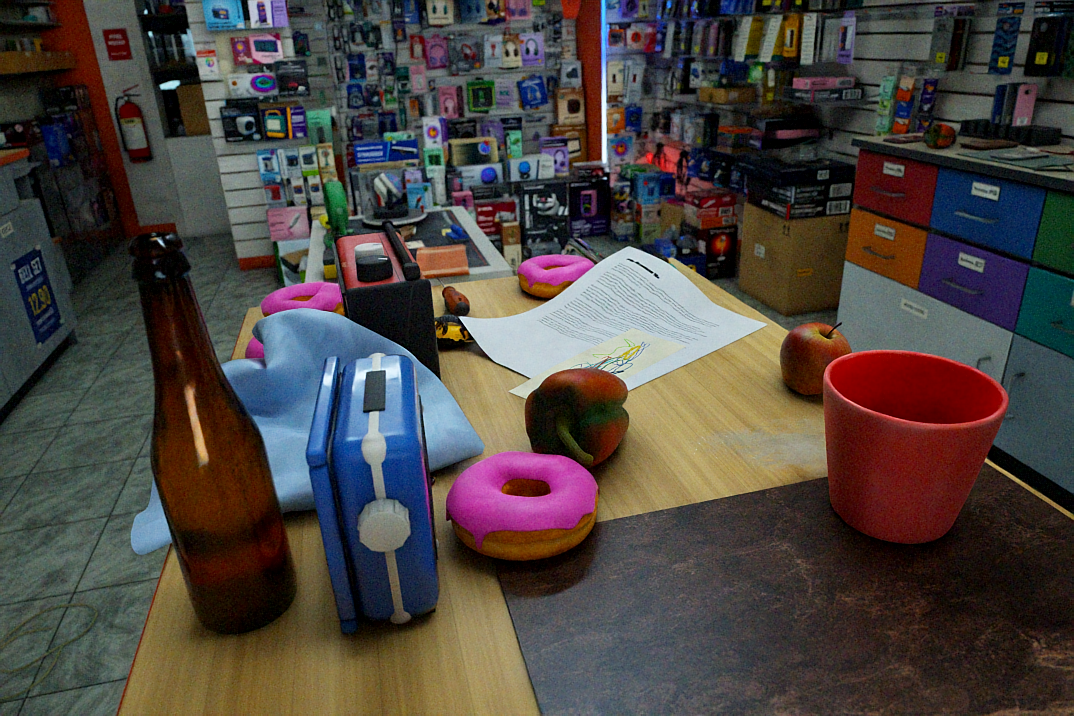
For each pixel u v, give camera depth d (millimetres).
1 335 2638
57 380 3001
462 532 465
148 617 435
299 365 613
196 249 4899
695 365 722
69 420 2662
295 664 394
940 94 2640
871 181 2427
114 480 2270
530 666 382
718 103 3823
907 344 2369
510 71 5339
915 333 2326
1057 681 355
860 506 456
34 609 1744
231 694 377
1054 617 393
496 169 3982
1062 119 2189
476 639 406
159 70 4769
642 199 4399
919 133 2508
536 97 5295
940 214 2154
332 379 435
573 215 4641
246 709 368
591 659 384
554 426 546
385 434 372
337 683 381
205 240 5121
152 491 600
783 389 667
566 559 459
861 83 3061
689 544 467
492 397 678
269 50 3894
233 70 3947
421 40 4995
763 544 463
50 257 3152
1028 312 1903
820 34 3025
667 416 630
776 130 3294
